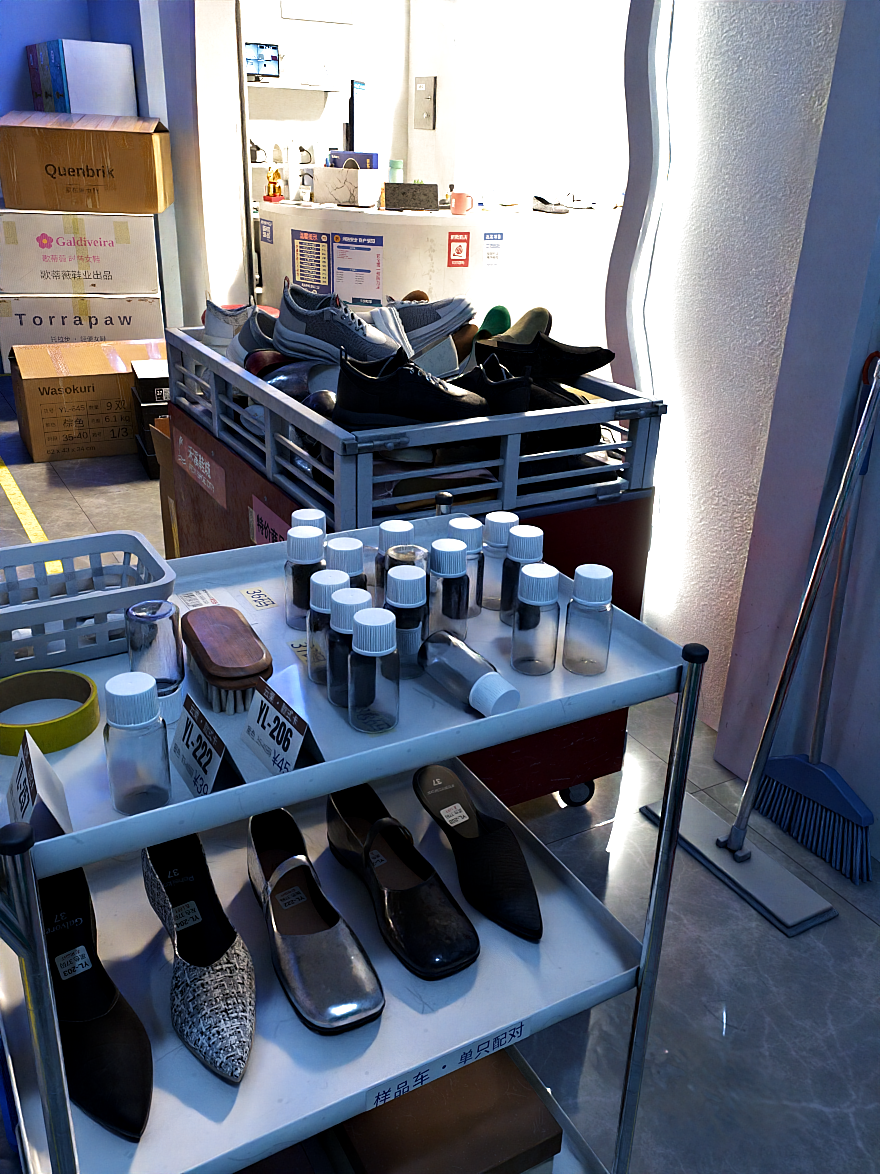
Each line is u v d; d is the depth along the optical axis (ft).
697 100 6.863
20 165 14.157
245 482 6.055
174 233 17.679
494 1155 3.399
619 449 5.993
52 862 1.994
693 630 7.796
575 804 6.797
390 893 3.318
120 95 17.014
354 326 6.106
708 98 6.778
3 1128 4.573
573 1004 3.040
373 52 20.417
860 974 5.565
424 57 20.286
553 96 20.315
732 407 7.049
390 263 15.177
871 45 5.388
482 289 15.529
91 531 11.088
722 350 7.039
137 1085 2.710
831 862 6.409
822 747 6.664
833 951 5.712
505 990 3.138
